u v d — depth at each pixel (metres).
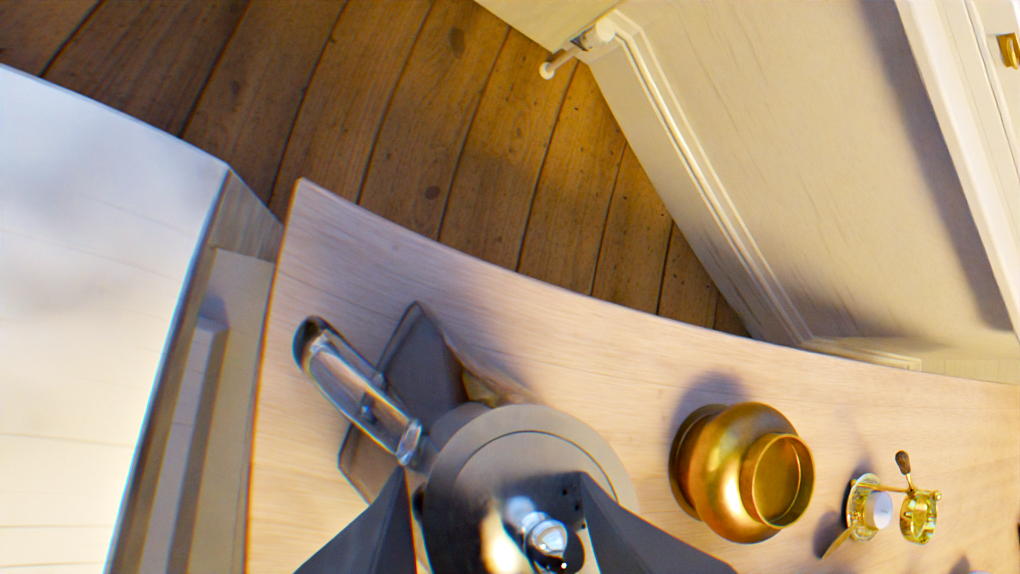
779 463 0.327
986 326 1.078
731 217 1.078
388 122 0.508
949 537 0.657
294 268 0.096
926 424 0.647
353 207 0.134
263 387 0.069
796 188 0.993
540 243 0.802
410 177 0.551
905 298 1.090
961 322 1.090
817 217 1.022
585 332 0.266
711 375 0.356
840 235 1.034
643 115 0.963
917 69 0.793
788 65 0.842
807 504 0.328
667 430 0.310
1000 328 1.071
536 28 0.662
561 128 0.866
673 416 0.317
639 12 0.828
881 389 0.566
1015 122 0.825
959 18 0.733
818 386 0.469
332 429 0.100
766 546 0.368
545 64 0.825
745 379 0.388
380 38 0.480
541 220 0.809
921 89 0.811
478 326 0.200
